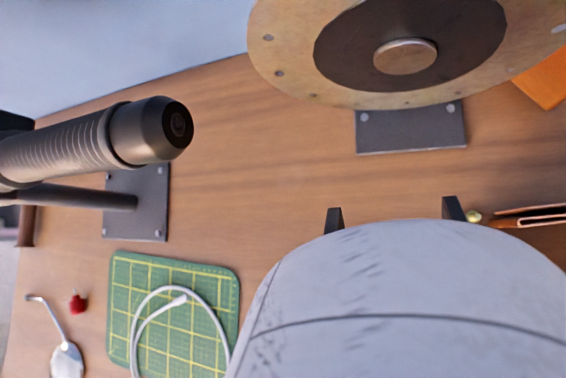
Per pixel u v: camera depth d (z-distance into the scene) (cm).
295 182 43.2
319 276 5.5
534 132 32.7
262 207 44.6
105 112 13.2
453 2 17.5
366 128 39.8
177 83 54.4
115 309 53.2
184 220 49.6
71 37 42.3
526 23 19.3
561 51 25.3
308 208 42.1
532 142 32.6
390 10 18.6
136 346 49.8
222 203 47.3
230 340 43.5
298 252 6.8
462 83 28.7
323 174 41.9
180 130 13.5
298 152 43.6
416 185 37.2
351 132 41.2
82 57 47.8
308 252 6.5
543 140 32.2
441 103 36.6
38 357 61.2
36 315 63.3
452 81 28.4
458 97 32.0
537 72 29.4
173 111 13.0
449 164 36.0
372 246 5.6
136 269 52.1
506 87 34.4
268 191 44.6
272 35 22.6
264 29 21.2
